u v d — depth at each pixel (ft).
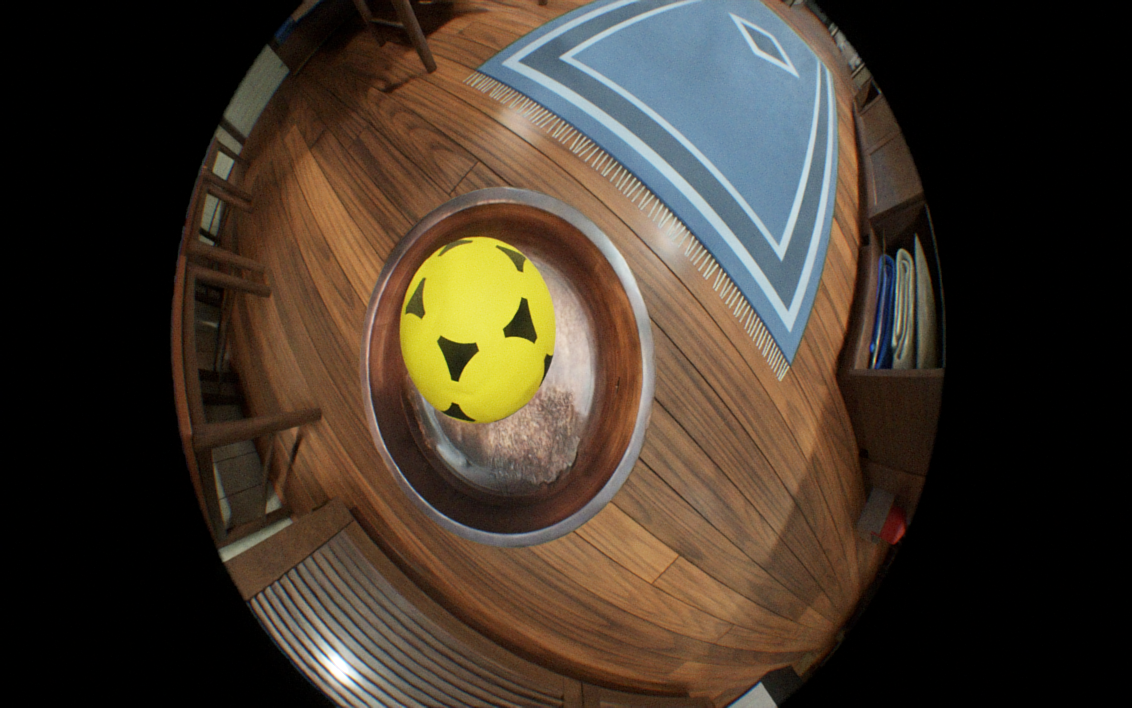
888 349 1.005
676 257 1.616
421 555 1.544
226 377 1.312
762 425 1.577
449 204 1.228
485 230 1.414
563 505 1.268
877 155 1.016
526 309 0.969
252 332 1.604
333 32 1.705
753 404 1.582
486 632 1.459
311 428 1.574
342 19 1.573
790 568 1.514
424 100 1.668
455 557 1.547
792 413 1.577
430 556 1.545
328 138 1.671
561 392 1.522
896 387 0.716
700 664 1.472
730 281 1.611
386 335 1.313
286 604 0.340
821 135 1.665
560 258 1.490
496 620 1.523
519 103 1.658
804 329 1.581
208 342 1.154
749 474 1.563
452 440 1.509
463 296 0.880
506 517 1.287
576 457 1.491
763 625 1.478
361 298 1.610
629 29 1.681
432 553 1.547
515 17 1.710
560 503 1.291
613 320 1.379
